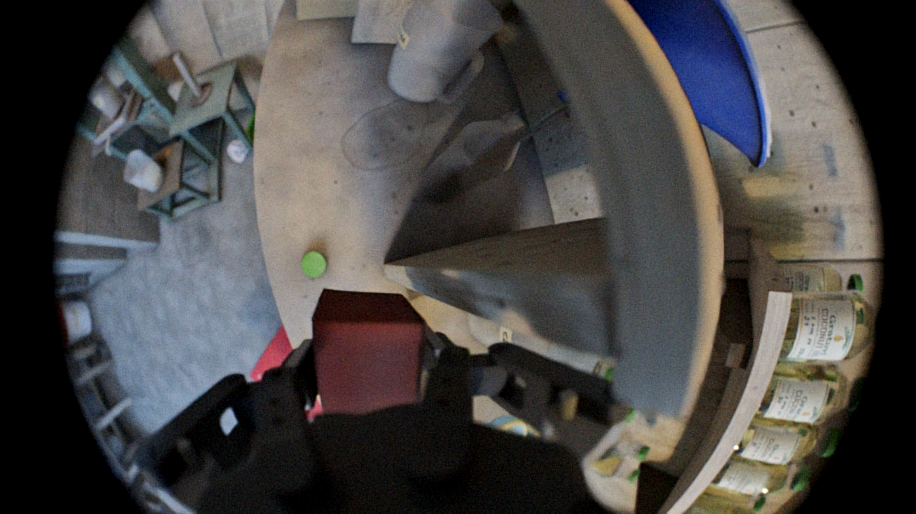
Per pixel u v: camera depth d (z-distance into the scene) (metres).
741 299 0.147
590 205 0.411
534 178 0.474
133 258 0.360
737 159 0.153
